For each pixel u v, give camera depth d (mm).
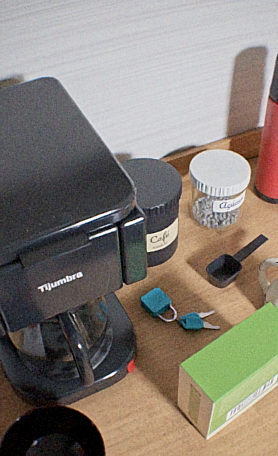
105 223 438
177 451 602
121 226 454
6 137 498
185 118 836
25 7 582
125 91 743
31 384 622
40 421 575
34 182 454
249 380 555
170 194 707
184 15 696
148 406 641
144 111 786
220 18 727
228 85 829
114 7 638
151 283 771
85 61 676
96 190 447
